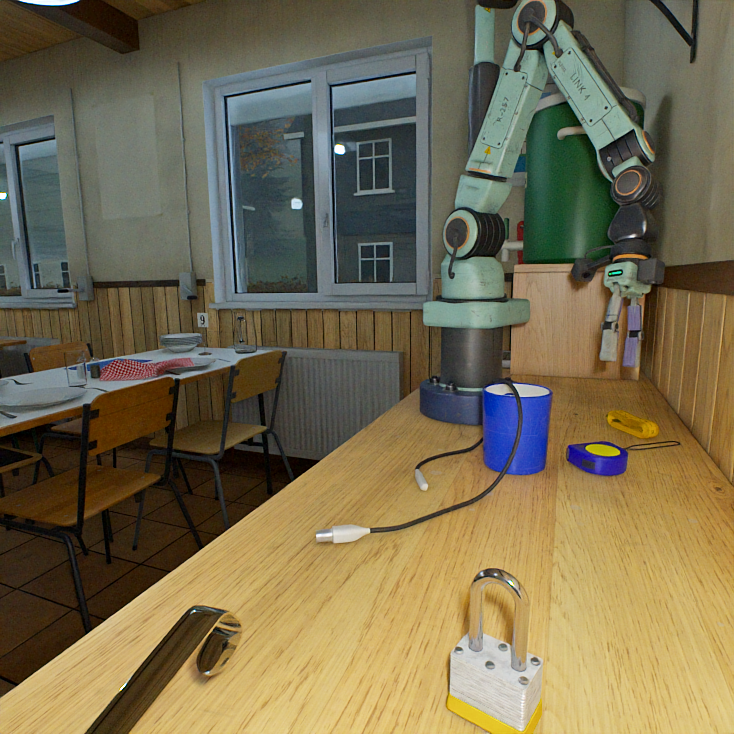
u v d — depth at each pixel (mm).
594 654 295
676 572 375
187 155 2834
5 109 3308
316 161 2655
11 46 3034
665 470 573
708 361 655
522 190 2222
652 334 1087
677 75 922
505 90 692
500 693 235
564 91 643
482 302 753
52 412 1432
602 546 415
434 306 792
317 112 2583
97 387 1771
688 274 760
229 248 2950
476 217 748
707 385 654
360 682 278
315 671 287
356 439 708
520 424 528
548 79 2085
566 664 288
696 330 723
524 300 832
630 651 296
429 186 2462
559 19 628
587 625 320
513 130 699
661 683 271
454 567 390
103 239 3174
